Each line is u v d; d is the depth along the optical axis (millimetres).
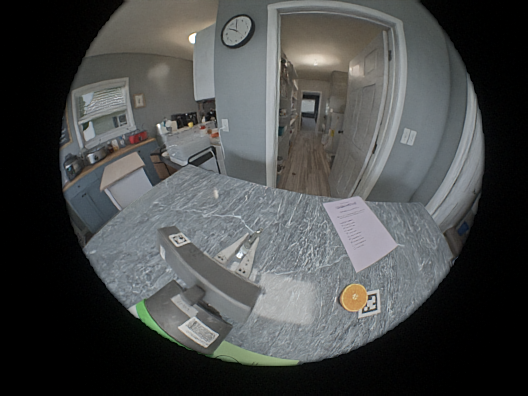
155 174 1381
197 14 586
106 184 282
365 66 706
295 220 343
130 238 147
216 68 721
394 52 317
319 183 1823
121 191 416
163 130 1527
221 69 715
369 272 140
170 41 891
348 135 1219
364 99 816
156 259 143
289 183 1840
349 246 231
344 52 1527
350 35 955
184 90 1982
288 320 79
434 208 301
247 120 842
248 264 124
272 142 841
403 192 625
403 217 253
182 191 426
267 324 71
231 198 428
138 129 1096
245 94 756
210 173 581
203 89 855
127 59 557
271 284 163
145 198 329
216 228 297
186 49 1317
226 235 280
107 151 663
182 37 928
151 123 1439
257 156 956
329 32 1045
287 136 2343
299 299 125
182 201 373
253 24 474
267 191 478
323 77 3694
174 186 446
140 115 1185
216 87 796
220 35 545
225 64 689
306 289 146
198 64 755
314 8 350
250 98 759
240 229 306
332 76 2889
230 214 356
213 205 384
